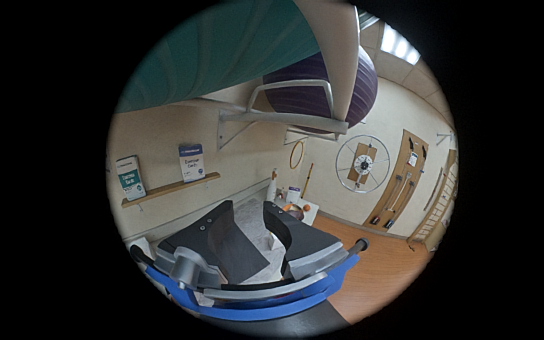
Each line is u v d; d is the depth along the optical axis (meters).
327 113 0.305
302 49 0.054
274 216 0.084
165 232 0.185
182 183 0.282
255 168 0.742
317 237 0.055
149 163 0.150
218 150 0.434
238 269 0.227
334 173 1.500
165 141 0.200
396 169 0.886
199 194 0.392
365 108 0.265
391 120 0.815
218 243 0.055
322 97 0.257
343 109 0.106
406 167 0.763
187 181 0.295
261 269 0.254
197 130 0.312
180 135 0.252
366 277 0.392
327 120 0.176
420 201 0.536
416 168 0.626
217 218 0.062
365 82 0.179
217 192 0.495
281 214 0.085
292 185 1.725
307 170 1.744
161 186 0.205
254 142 0.647
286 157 1.151
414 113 0.480
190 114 0.258
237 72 0.066
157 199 0.185
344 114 0.127
